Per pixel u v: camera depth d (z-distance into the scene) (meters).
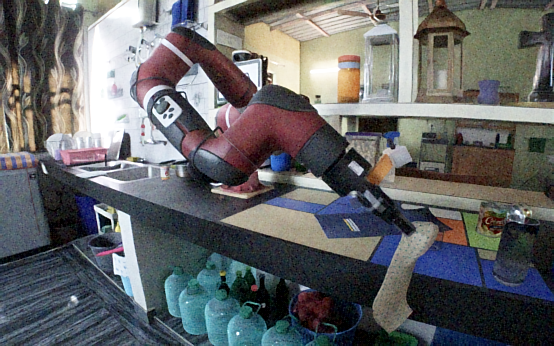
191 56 0.623
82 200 2.274
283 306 1.489
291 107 0.399
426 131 5.341
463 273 0.486
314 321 1.010
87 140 2.277
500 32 4.160
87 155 2.186
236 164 0.402
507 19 4.041
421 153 5.397
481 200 0.867
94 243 1.864
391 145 0.386
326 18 5.181
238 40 1.611
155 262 1.354
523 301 0.378
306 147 0.400
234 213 0.884
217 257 1.769
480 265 0.509
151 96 0.542
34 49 2.118
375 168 0.403
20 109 2.115
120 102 2.274
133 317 1.378
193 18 1.578
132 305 1.484
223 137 0.411
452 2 4.194
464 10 4.434
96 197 1.358
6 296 1.382
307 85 6.710
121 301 1.509
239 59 1.116
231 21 1.545
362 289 0.559
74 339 1.140
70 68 2.424
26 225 1.804
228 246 0.780
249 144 0.400
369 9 4.739
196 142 0.431
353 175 0.390
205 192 1.155
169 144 1.914
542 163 4.141
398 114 0.991
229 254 0.784
